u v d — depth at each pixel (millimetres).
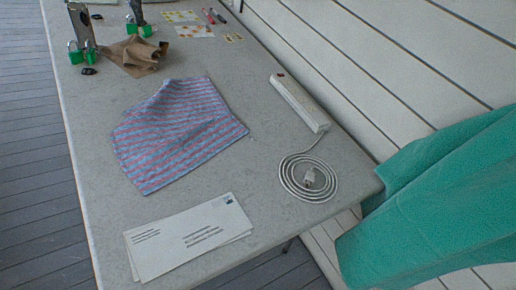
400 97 755
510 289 647
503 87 559
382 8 731
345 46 867
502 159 466
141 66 901
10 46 1964
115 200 585
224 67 1007
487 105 590
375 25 761
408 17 681
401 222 621
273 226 621
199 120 793
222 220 602
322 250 1284
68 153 1483
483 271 688
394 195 653
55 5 1054
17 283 1058
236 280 1230
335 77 937
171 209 598
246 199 654
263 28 1216
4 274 1068
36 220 1224
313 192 709
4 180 1314
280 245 1384
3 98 1640
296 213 657
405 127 766
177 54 1002
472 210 547
